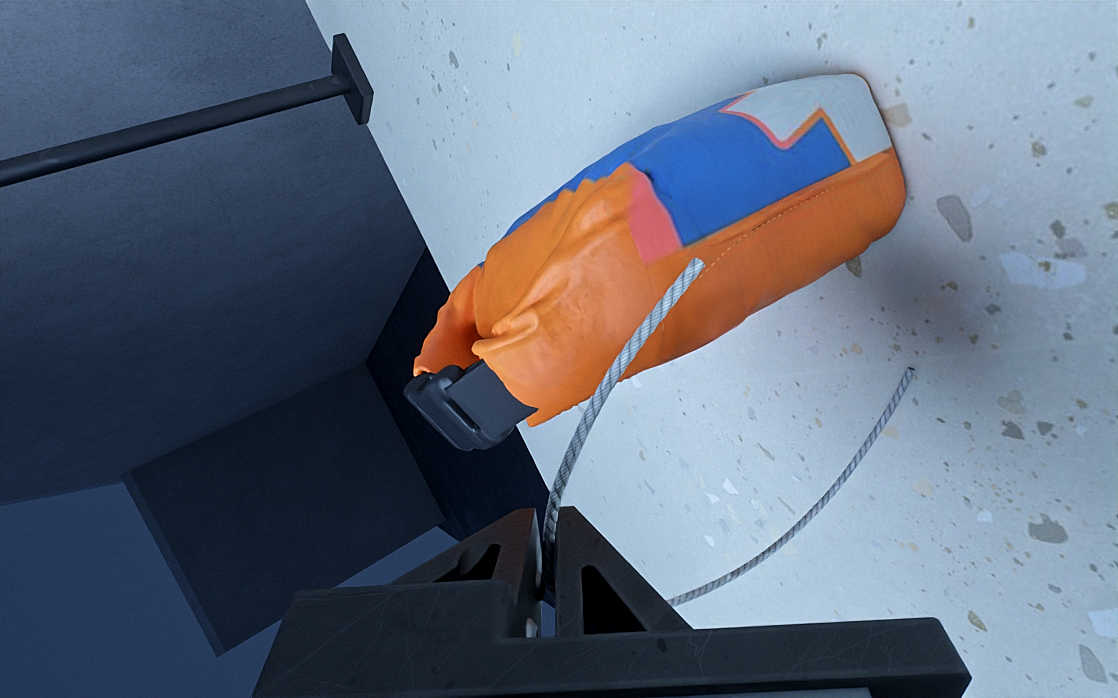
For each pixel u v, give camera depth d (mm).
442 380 169
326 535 7662
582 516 128
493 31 337
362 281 3456
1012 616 217
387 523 7946
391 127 555
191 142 1348
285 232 2147
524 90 337
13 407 2579
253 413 7494
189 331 2753
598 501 527
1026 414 181
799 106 158
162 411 4360
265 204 1844
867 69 176
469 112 406
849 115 164
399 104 511
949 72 159
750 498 325
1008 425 187
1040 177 152
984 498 205
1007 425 187
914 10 159
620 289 144
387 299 4389
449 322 245
